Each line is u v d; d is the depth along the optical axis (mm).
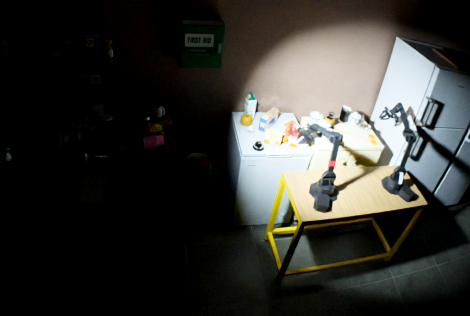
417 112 2447
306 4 2425
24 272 2276
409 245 2935
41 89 2536
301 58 2729
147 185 2694
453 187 3130
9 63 2057
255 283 2547
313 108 3070
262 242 2887
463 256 2808
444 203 3295
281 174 2443
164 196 2729
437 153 2704
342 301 2440
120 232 2797
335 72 2852
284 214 2972
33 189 2312
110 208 2745
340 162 2628
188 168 3009
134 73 2611
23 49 2133
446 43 2751
